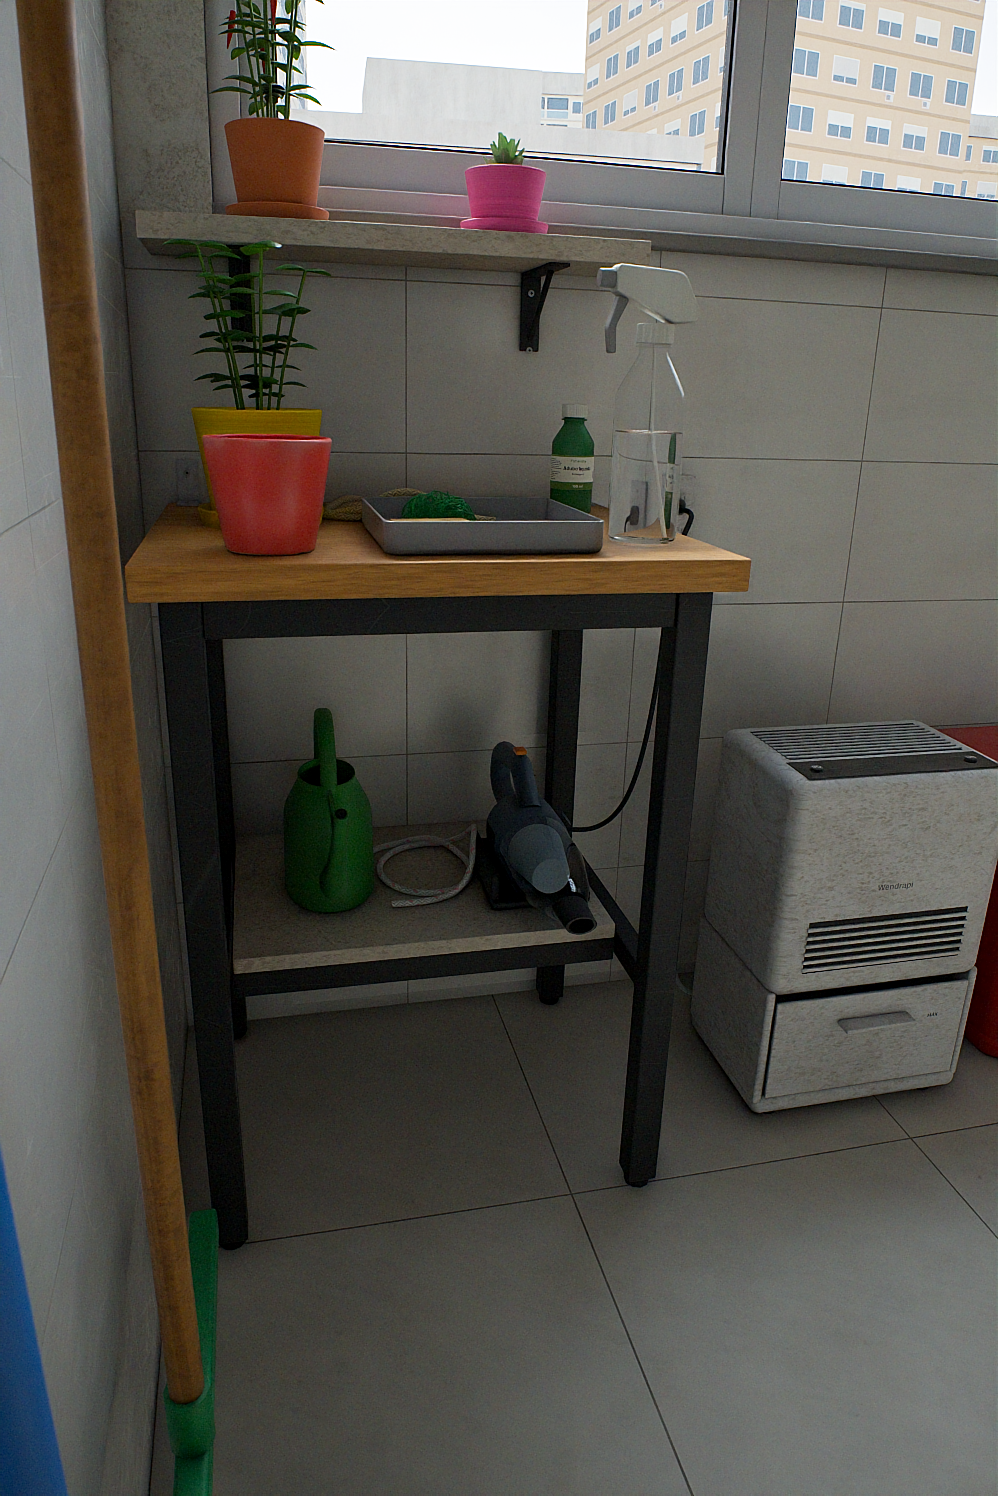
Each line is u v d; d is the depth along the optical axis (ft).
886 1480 2.814
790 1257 3.573
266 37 3.275
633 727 4.796
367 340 3.971
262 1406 2.985
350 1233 3.628
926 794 3.873
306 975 3.606
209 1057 3.252
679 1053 4.686
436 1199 3.796
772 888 3.954
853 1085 4.306
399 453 4.141
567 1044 4.730
